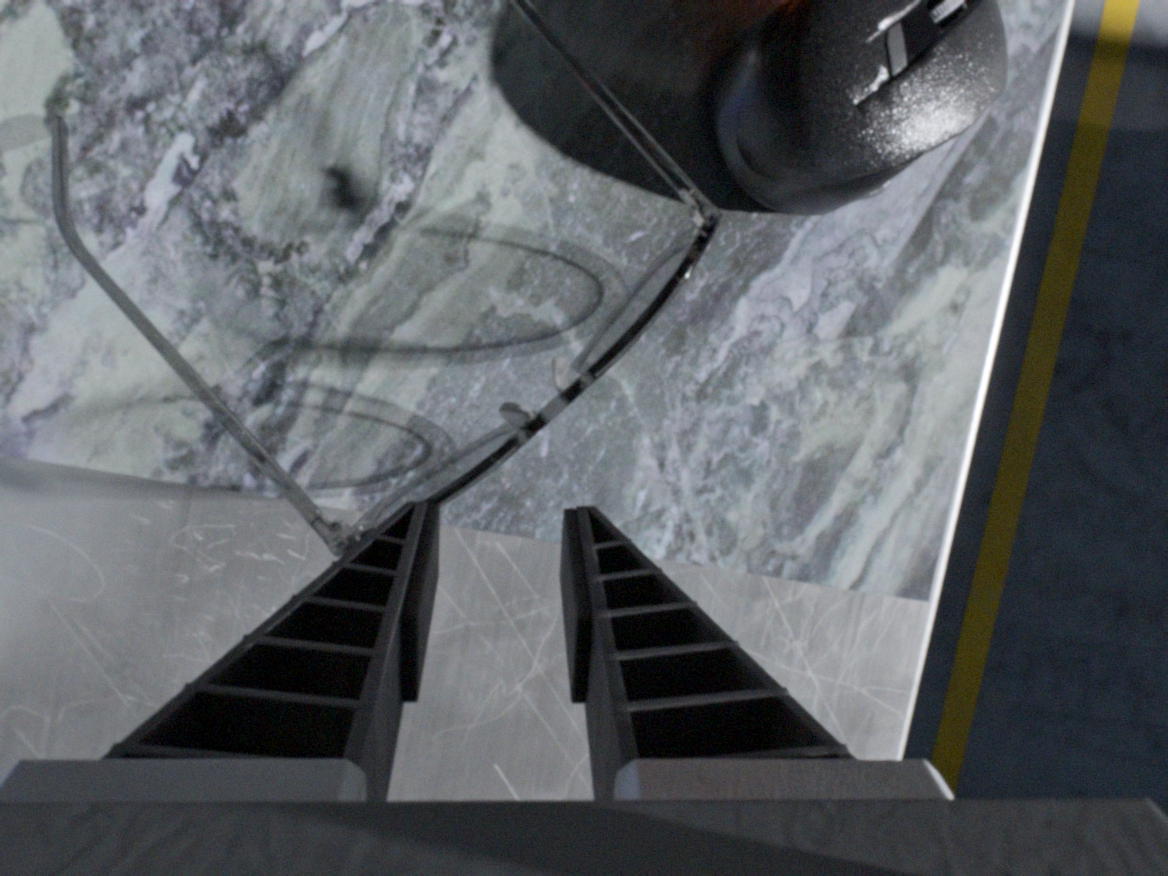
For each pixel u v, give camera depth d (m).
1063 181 1.224
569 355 0.281
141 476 0.264
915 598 0.308
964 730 1.281
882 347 0.297
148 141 0.256
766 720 0.091
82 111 0.252
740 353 0.290
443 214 0.271
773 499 0.296
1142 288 1.259
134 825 0.050
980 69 0.269
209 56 0.256
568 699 0.293
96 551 0.265
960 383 0.303
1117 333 1.260
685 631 0.108
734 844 0.052
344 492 0.274
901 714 0.312
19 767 0.069
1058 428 1.259
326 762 0.072
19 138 0.250
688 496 0.291
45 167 0.252
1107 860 0.052
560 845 0.051
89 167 0.254
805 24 0.248
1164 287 1.264
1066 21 0.299
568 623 0.119
